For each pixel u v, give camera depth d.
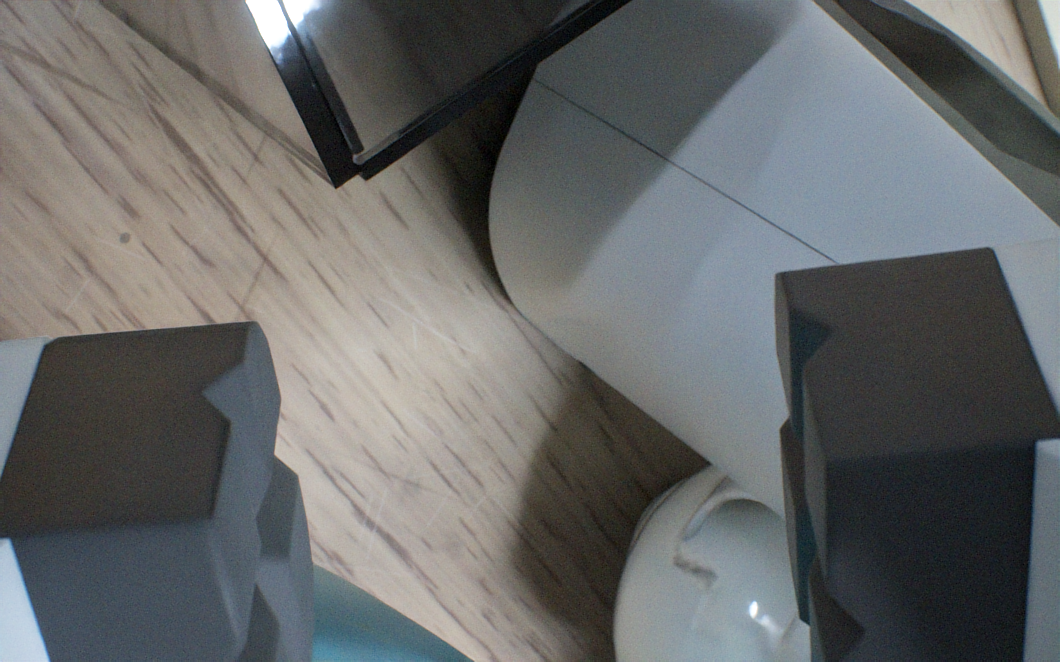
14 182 0.290
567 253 0.315
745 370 0.282
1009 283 0.084
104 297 0.307
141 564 0.077
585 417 0.377
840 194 0.272
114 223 0.302
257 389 0.088
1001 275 0.085
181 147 0.303
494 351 0.357
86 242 0.301
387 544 0.362
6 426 0.082
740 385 0.283
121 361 0.086
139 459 0.079
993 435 0.075
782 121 0.283
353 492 0.352
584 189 0.312
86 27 0.285
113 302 0.308
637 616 0.365
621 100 0.309
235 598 0.078
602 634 0.406
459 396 0.357
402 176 0.329
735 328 0.283
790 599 0.354
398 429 0.352
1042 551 0.076
